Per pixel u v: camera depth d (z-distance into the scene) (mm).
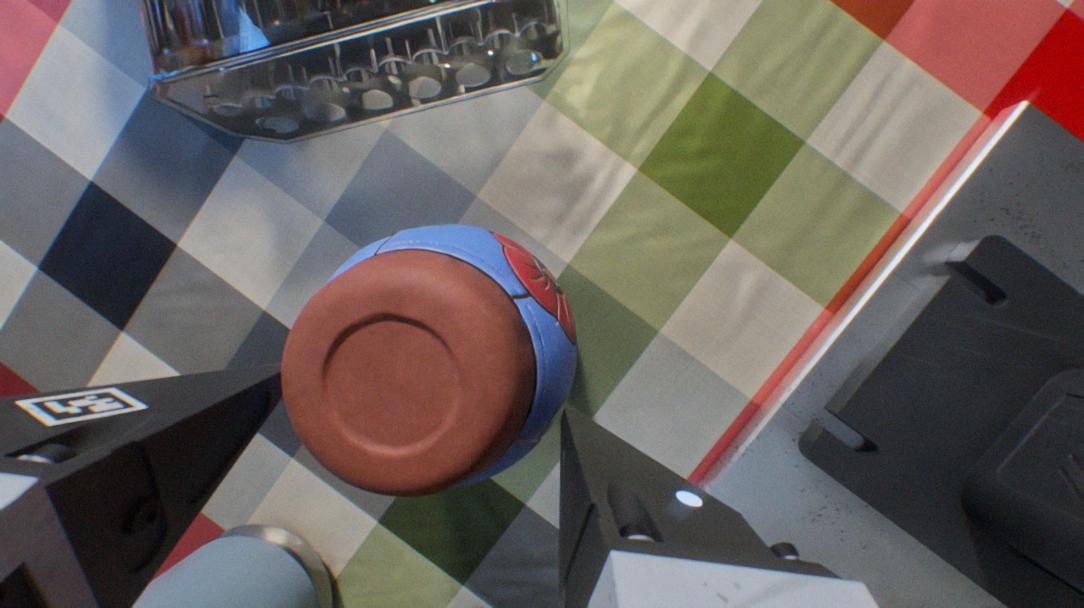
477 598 237
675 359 223
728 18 210
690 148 215
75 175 234
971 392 194
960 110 207
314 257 229
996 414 194
